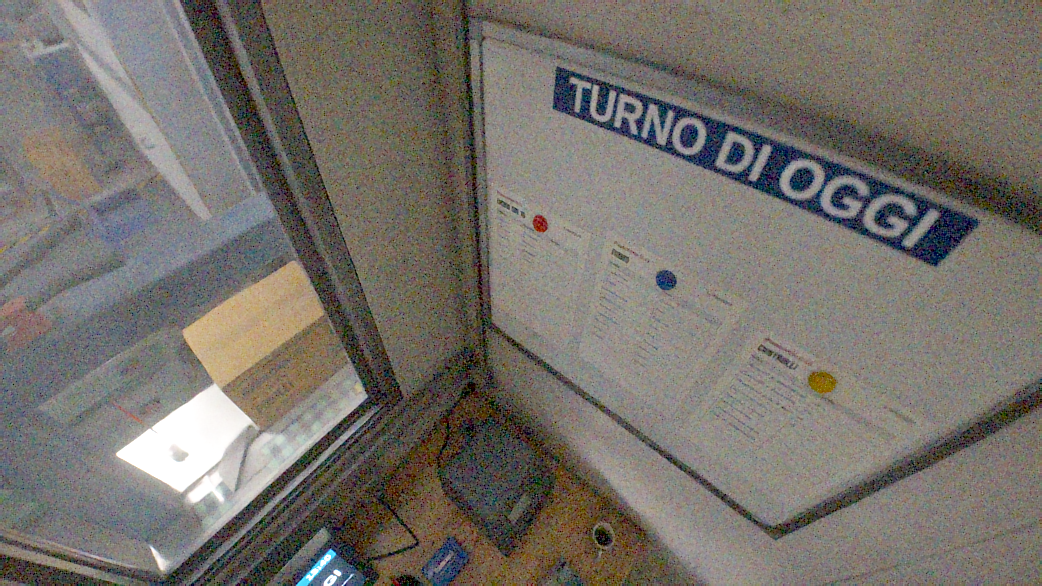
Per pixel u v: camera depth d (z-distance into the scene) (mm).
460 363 1120
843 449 481
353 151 567
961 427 368
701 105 381
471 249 819
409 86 591
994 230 279
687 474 736
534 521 1075
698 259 479
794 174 358
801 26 307
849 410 447
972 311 316
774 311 447
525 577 988
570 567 990
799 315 429
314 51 460
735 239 433
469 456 1000
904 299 349
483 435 1037
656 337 601
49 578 485
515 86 520
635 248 535
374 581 907
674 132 413
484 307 917
